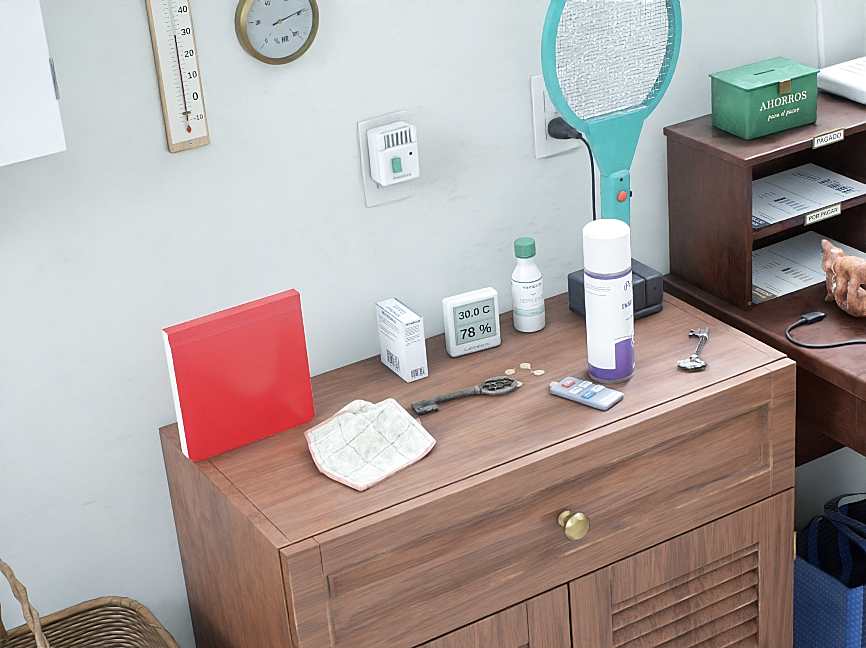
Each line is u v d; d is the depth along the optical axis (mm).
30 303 1985
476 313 2204
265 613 1945
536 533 2008
